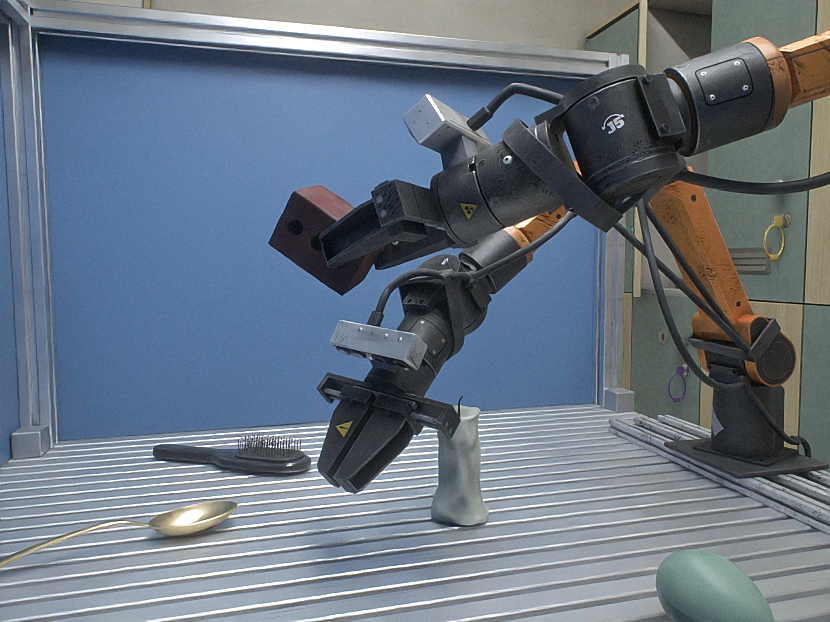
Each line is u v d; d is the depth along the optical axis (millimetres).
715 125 371
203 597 492
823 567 537
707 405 1603
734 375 739
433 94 1036
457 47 1001
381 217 398
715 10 1546
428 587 498
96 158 912
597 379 1138
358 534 596
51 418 886
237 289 976
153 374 952
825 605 471
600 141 376
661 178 394
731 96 364
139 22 886
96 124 909
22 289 863
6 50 839
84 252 916
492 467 791
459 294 604
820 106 1275
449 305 584
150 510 659
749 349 688
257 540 591
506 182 405
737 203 1490
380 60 994
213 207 958
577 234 1124
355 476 535
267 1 1847
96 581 512
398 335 525
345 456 539
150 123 927
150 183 933
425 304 585
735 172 1494
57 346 915
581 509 654
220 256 966
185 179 945
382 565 534
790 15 1339
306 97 983
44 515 653
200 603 477
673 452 809
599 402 1129
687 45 1884
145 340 946
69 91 897
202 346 968
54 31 863
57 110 894
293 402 1011
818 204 1284
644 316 1844
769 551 560
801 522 621
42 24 848
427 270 573
